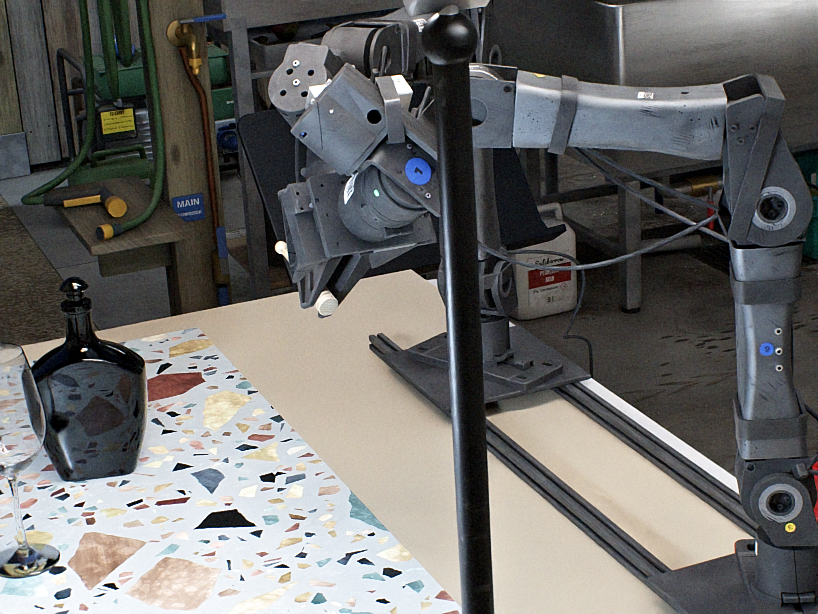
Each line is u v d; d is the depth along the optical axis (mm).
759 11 4573
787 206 1408
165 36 3748
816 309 4715
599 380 4349
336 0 4223
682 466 1850
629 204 4657
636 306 4765
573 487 1864
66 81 6279
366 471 1929
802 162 5375
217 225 3903
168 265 3959
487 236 2024
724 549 1720
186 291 3945
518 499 1845
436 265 3068
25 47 6279
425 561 1732
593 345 4566
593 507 1775
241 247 4698
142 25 3689
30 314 5031
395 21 1774
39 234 5736
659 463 1890
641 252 1541
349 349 2269
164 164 3847
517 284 4721
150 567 1751
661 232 5393
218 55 6094
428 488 1882
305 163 3069
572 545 1745
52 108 6384
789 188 1403
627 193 4644
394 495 1871
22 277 5342
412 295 2444
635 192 1576
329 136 1428
